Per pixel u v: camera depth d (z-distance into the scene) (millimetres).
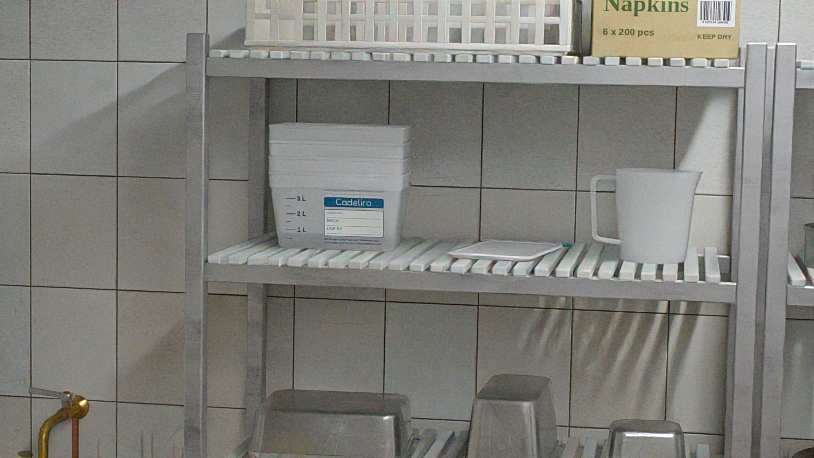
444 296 3556
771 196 2922
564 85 3472
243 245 3286
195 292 3114
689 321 3475
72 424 3700
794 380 3450
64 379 3717
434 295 3559
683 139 3442
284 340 3624
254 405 3586
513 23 3011
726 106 3421
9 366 3736
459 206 3533
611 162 3471
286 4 3399
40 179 3683
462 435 3502
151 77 3618
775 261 2932
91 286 3686
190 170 3093
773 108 2910
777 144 2912
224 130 3602
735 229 3382
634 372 3504
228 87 3591
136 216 3653
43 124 3669
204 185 3097
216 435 3670
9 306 3722
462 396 3570
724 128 3426
